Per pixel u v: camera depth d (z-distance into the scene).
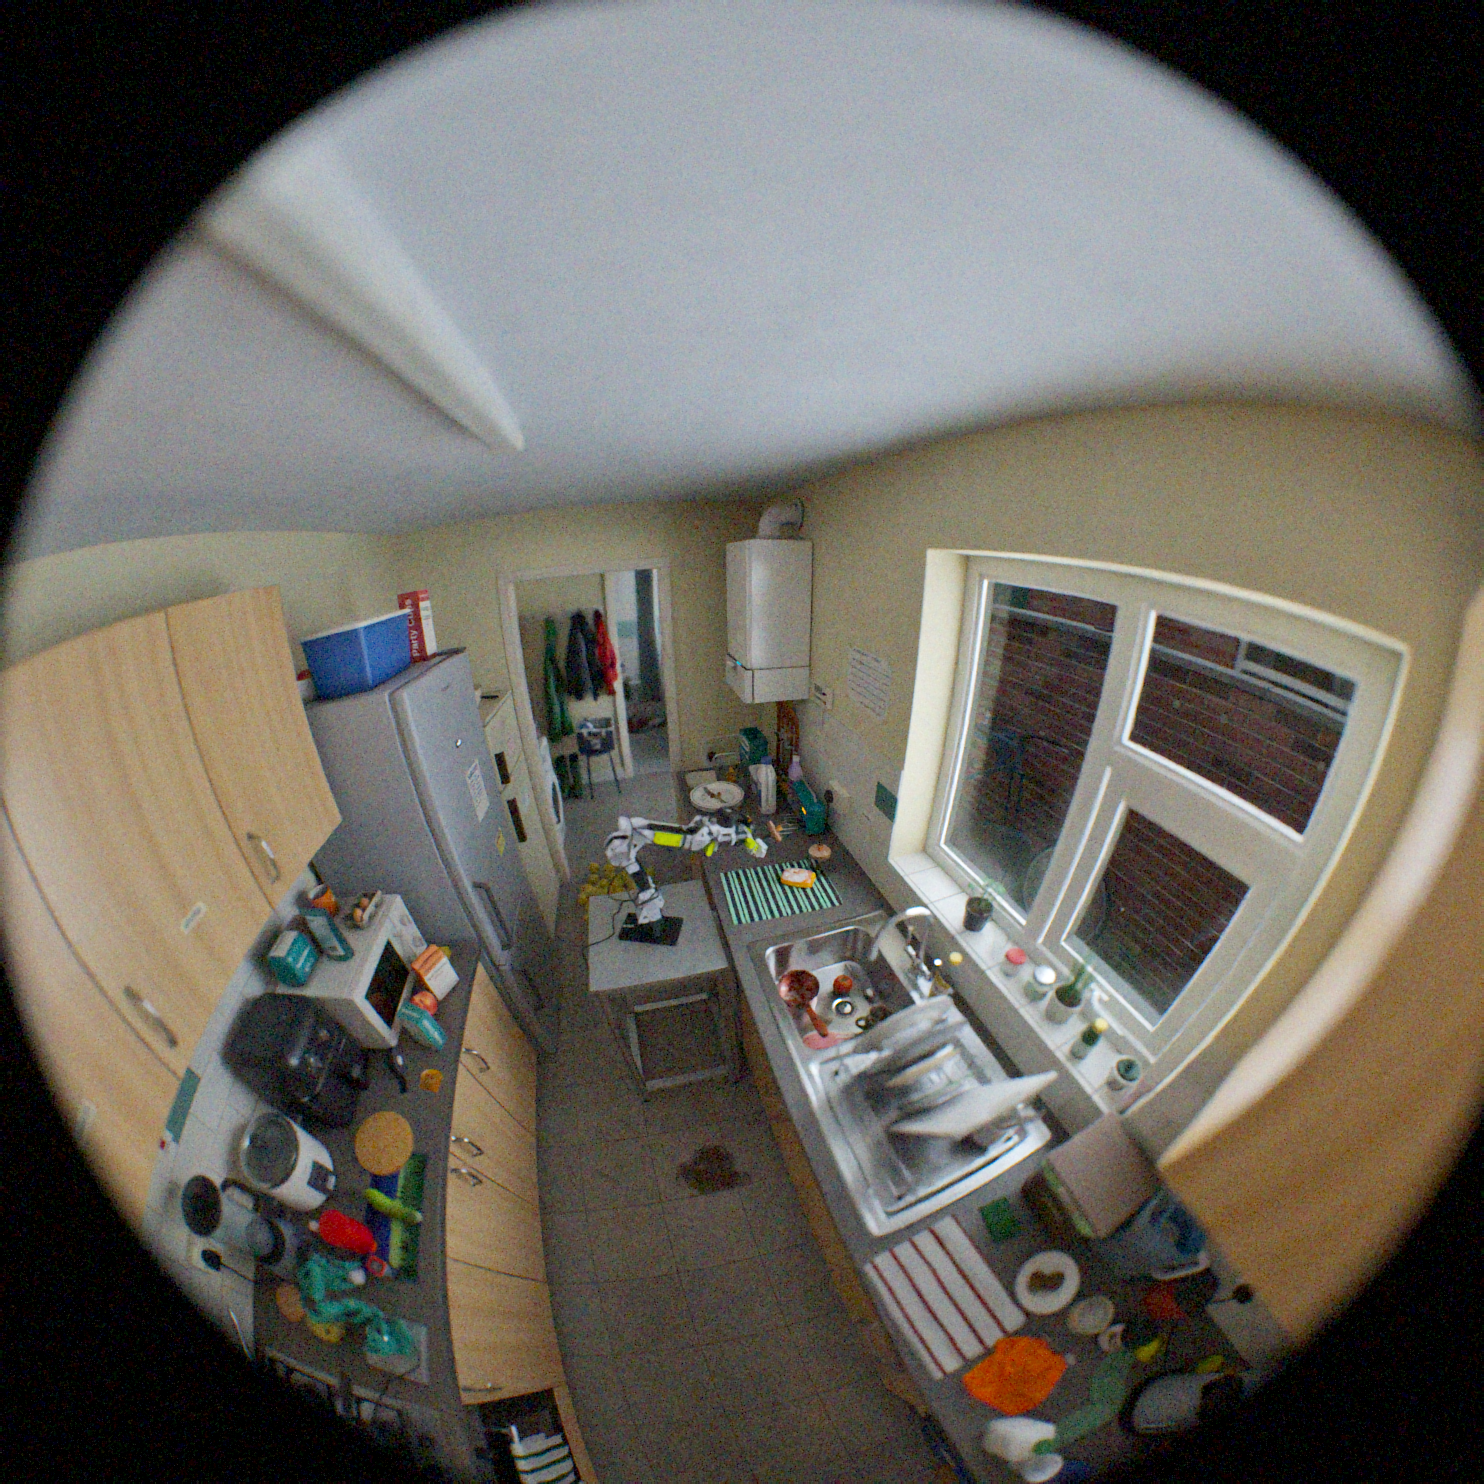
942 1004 0.901
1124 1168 0.470
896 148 0.119
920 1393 0.234
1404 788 0.186
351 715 0.925
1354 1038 0.116
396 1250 0.358
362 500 0.918
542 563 2.104
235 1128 0.317
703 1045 1.874
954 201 0.169
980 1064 0.945
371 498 0.935
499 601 2.088
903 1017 0.854
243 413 0.220
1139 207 0.092
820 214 0.214
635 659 6.140
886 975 1.314
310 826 0.813
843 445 1.091
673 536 2.274
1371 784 0.237
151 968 0.210
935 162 0.127
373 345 0.215
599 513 2.095
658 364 0.554
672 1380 0.496
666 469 1.391
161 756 0.323
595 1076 1.663
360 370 0.303
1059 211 0.140
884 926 1.090
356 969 0.817
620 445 1.025
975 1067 0.941
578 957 2.321
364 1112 0.640
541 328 0.375
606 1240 0.985
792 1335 0.693
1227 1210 0.162
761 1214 1.148
